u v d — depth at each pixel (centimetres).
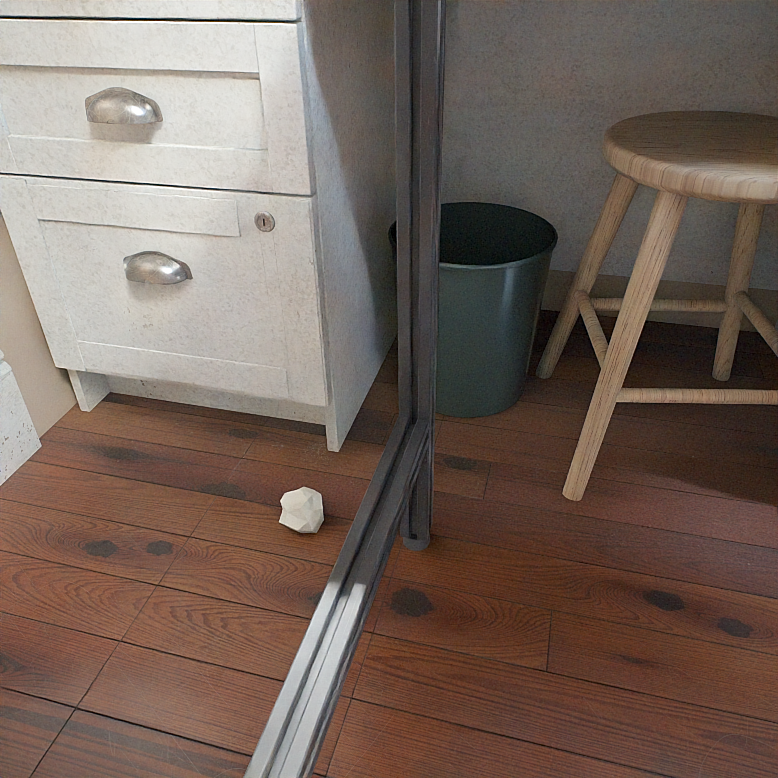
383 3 98.2
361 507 66.1
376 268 113.8
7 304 101.0
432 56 56.0
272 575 87.2
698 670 75.2
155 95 80.3
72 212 91.4
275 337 94.6
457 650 77.8
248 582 86.4
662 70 111.2
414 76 58.0
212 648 78.7
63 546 92.0
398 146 60.9
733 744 68.5
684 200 78.7
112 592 85.6
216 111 79.5
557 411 113.9
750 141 83.6
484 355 104.8
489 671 75.6
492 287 97.4
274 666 76.7
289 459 105.5
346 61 86.6
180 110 80.6
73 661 77.8
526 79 117.2
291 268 87.7
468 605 82.8
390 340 130.6
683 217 123.0
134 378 106.3
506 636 79.2
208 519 95.5
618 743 68.8
